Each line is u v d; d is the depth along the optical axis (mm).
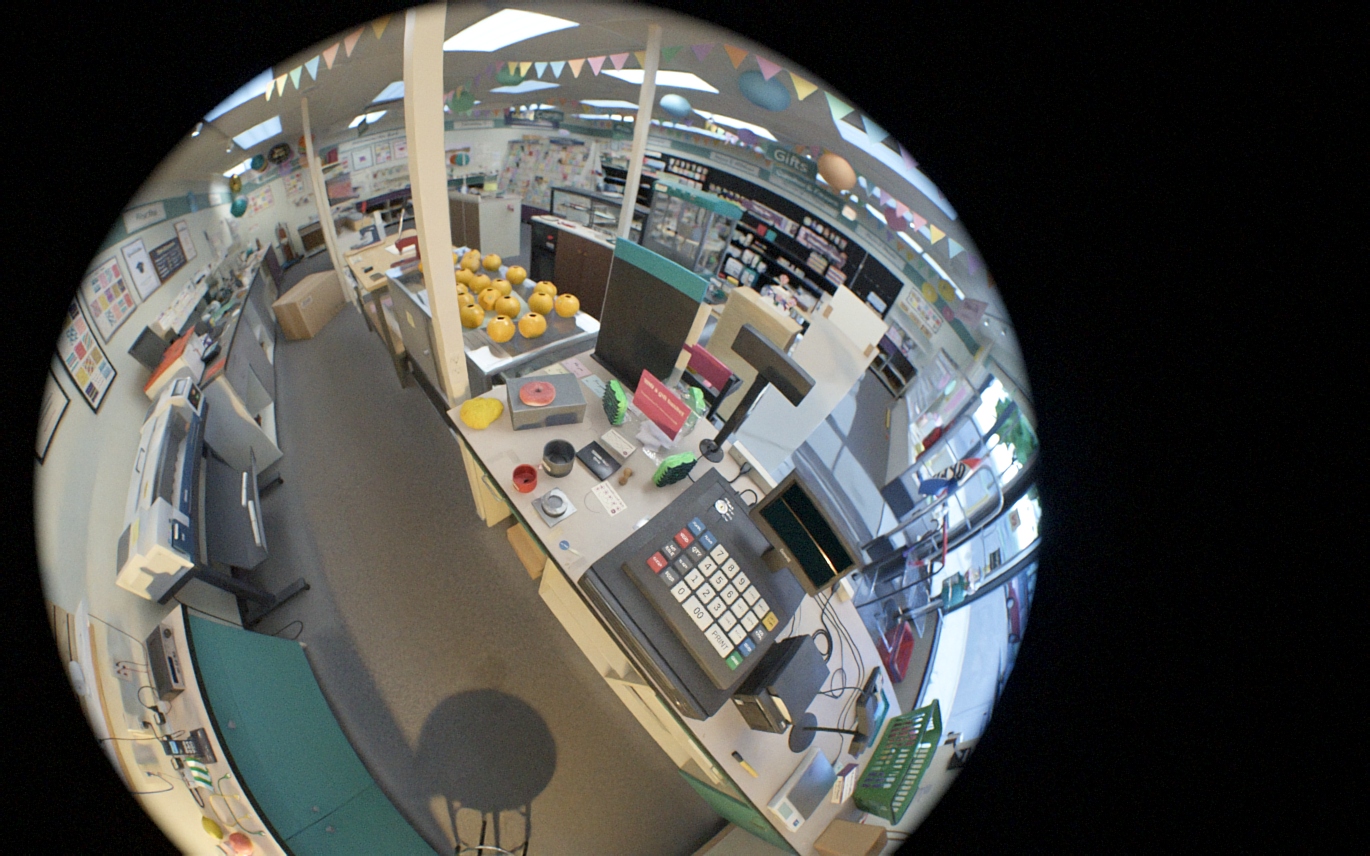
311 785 602
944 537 697
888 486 1927
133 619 404
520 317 1082
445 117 3202
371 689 1267
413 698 1274
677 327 709
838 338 1070
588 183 3303
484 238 3120
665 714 929
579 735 1233
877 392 3116
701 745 514
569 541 737
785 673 453
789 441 1738
